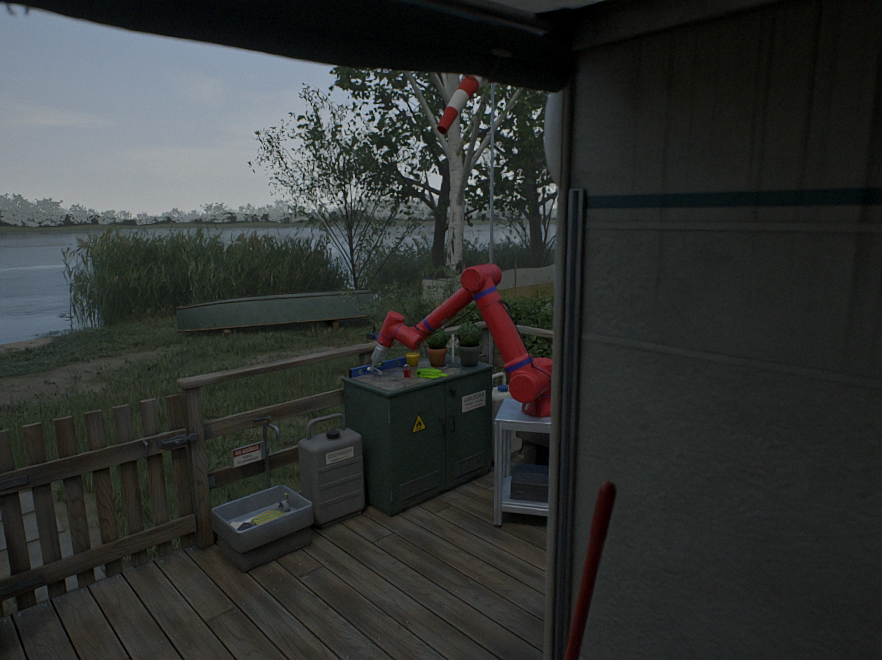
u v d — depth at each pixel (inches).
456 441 144.11
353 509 132.79
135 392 286.12
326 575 112.14
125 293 530.05
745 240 34.95
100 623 99.36
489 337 171.21
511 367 119.26
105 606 103.75
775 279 34.08
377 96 676.09
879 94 29.44
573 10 38.42
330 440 128.14
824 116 31.24
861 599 33.19
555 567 48.91
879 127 29.63
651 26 36.37
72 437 102.75
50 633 97.05
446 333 147.57
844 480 32.98
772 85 32.78
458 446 144.86
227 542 114.74
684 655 41.74
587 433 45.04
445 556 118.04
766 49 32.74
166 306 539.49
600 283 42.40
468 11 34.46
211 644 94.30
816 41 31.02
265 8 23.82
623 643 45.38
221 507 120.52
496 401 156.89
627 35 37.60
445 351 147.57
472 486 148.06
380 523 130.87
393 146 555.90
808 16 31.11
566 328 44.69
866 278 30.92
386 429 129.82
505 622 98.76
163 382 309.49
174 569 114.51
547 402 125.27
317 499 126.60
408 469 134.28
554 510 47.90
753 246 34.68
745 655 38.52
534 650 92.36
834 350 32.44
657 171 38.21
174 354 384.05
